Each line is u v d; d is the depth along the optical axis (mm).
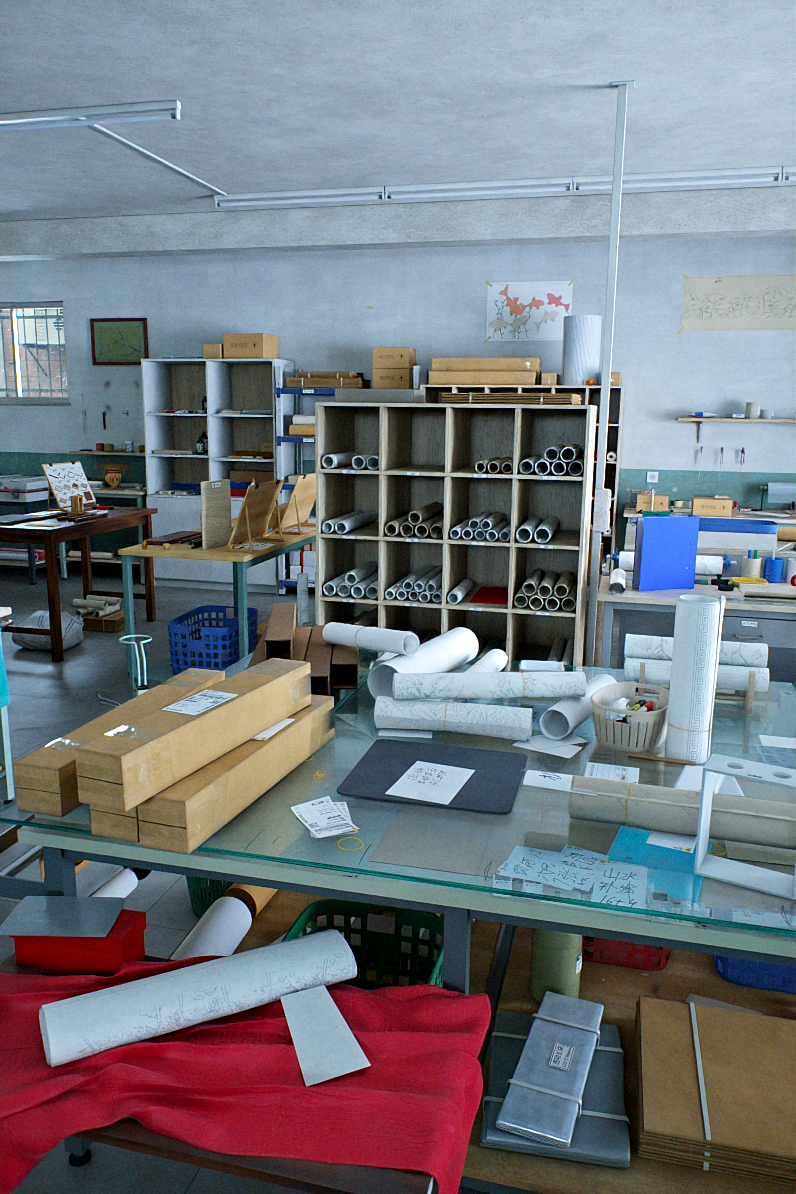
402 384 7073
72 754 1650
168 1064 1372
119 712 1879
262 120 4546
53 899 1668
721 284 6692
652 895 1478
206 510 4333
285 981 1495
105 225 6904
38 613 5834
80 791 1443
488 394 3821
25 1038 1426
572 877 1420
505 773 1817
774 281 6600
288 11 3294
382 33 3477
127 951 1583
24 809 1622
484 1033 1471
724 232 5884
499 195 6064
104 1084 1310
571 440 4213
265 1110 1286
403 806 1667
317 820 1600
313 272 7438
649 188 5824
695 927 1394
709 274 6700
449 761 1875
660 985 2146
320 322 7505
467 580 4256
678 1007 1965
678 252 6723
